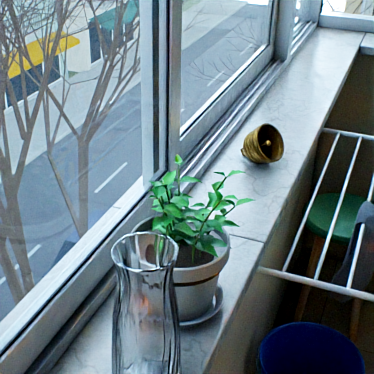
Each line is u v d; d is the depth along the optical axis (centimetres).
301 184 204.4
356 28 207.6
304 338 177.0
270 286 183.4
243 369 166.1
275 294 199.0
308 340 177.2
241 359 159.2
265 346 169.8
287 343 177.1
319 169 230.1
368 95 209.4
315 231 188.4
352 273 100.0
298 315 209.0
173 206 69.7
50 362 70.0
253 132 114.4
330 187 231.9
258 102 146.8
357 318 201.0
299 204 210.8
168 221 70.1
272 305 197.5
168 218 70.7
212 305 80.7
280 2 163.6
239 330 146.9
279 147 117.9
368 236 114.6
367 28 206.3
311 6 209.2
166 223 69.9
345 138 220.1
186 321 77.9
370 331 210.2
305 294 204.5
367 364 196.6
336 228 187.4
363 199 203.4
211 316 77.0
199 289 74.2
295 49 180.0
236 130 131.6
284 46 169.0
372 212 116.6
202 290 74.6
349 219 192.1
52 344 72.5
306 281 97.8
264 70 161.9
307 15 211.2
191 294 74.2
